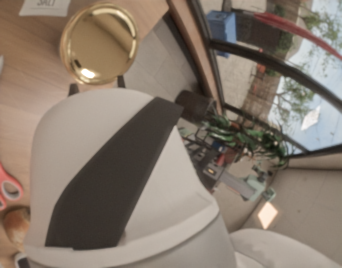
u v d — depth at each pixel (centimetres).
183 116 178.0
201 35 100.6
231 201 477.6
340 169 96.7
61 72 13.0
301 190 201.0
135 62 103.4
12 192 11.4
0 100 7.5
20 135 11.4
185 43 121.8
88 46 9.2
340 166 93.1
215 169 176.9
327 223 77.0
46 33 8.8
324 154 118.6
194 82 194.8
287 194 257.2
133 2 14.3
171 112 5.1
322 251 53.6
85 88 17.0
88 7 7.0
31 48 8.3
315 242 78.1
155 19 19.0
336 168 106.4
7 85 7.7
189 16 78.5
